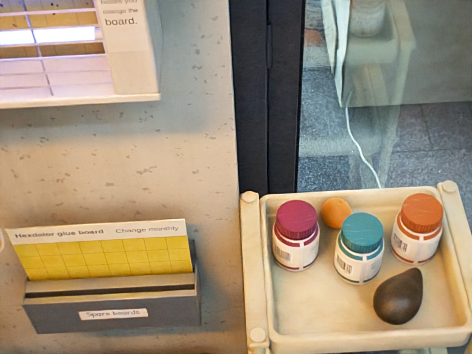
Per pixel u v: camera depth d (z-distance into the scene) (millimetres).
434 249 1157
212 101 1035
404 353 1384
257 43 1152
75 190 1179
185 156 1124
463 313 1084
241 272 1392
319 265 1185
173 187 1183
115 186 1175
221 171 1156
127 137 1086
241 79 1211
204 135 1089
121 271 1309
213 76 998
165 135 1086
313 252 1152
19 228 1197
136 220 1249
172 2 900
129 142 1095
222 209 1234
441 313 1124
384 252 1196
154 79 841
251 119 1286
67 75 884
